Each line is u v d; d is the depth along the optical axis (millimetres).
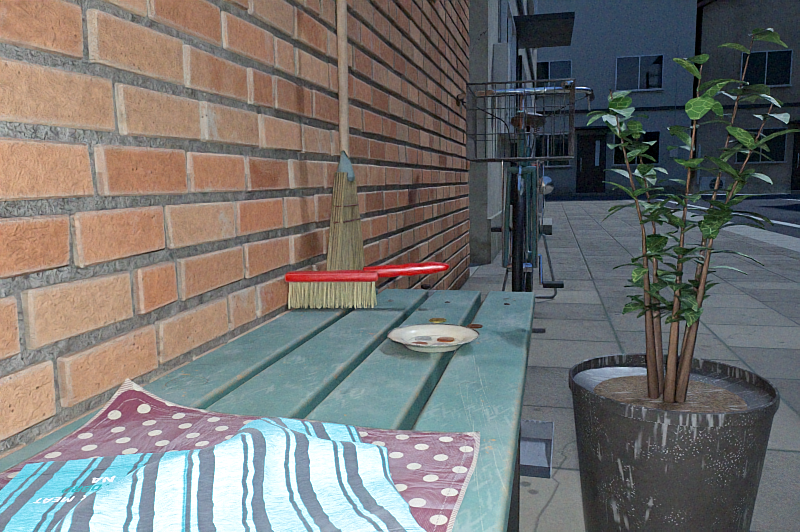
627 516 984
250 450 422
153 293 868
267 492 419
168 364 924
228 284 1080
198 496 391
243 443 422
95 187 769
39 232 674
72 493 435
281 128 1269
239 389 664
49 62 696
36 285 683
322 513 403
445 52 3203
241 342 861
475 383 671
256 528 386
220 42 1038
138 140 848
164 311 912
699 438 909
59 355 717
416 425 560
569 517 1235
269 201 1226
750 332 2668
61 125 706
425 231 2769
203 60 984
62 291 707
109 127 779
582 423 1038
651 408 919
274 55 1250
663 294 3563
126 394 589
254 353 804
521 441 1589
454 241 3619
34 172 666
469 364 741
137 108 830
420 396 662
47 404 688
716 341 2532
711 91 850
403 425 585
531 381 2069
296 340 872
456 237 3751
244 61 1135
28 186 659
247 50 1128
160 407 593
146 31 842
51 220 689
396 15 2197
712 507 937
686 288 1049
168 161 899
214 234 1026
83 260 739
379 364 746
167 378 706
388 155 2118
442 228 3192
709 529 946
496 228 3057
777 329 2712
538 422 1603
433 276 2991
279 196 1292
